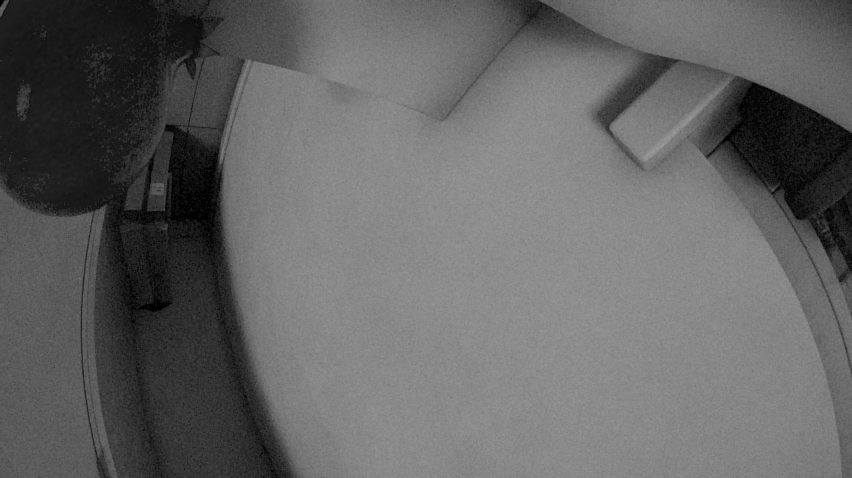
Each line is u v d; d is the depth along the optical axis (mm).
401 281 249
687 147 110
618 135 113
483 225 193
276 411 575
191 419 674
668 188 120
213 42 83
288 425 527
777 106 78
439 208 216
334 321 332
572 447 161
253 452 748
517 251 179
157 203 541
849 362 85
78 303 295
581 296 155
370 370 293
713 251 108
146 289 648
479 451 209
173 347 751
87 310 307
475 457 212
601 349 149
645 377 133
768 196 137
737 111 114
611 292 144
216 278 995
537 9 144
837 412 85
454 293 213
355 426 330
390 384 273
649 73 114
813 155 67
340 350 330
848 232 64
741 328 99
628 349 139
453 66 165
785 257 132
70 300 282
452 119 201
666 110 96
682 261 119
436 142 213
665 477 121
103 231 400
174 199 895
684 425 117
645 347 133
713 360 109
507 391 190
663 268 125
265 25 91
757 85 84
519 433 186
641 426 133
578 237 154
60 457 147
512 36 159
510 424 190
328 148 318
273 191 452
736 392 99
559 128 153
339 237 310
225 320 927
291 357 448
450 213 210
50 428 155
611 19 53
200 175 900
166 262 623
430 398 239
